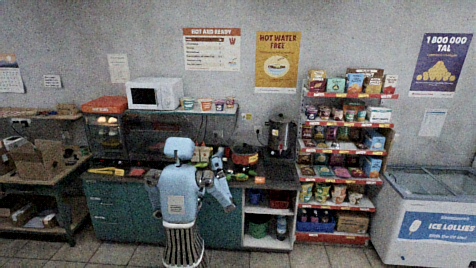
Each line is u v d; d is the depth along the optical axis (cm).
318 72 211.1
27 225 253.2
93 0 226.5
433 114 241.2
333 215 271.9
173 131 232.8
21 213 253.2
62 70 252.7
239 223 232.2
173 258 167.1
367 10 213.4
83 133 277.3
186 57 238.3
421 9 210.2
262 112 253.3
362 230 254.3
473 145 249.6
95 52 243.6
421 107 239.8
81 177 223.9
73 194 309.6
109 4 226.8
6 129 282.7
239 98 249.8
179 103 237.5
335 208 246.9
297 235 257.7
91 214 241.5
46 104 267.7
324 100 240.0
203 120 261.2
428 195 206.5
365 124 217.8
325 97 238.9
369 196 264.5
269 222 274.7
